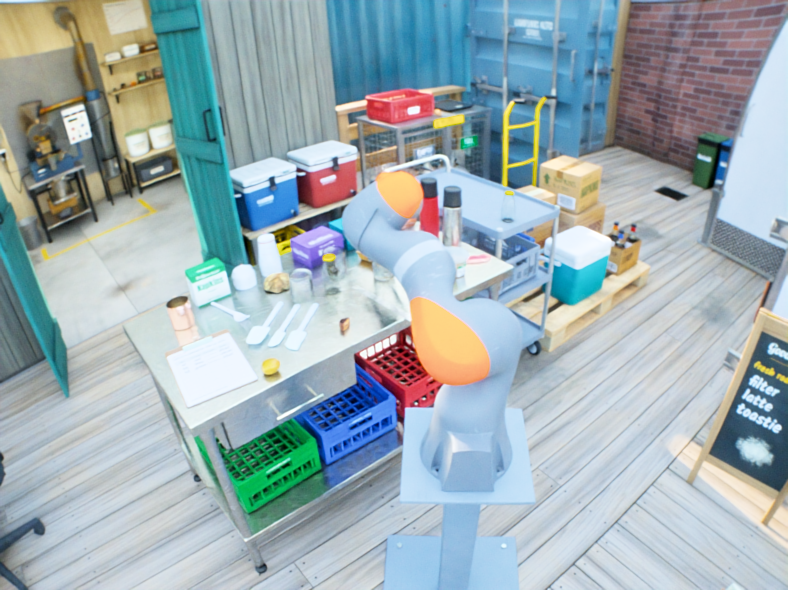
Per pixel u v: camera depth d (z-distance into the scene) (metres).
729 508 2.093
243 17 2.868
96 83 4.878
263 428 1.666
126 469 2.543
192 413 1.519
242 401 1.546
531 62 3.527
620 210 4.418
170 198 5.323
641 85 5.242
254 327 1.777
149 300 3.731
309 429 2.146
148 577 2.089
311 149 3.554
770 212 3.254
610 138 5.892
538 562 2.034
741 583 1.821
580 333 3.089
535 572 2.003
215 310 1.913
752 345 1.816
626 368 2.835
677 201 4.628
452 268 1.208
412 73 4.606
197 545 2.202
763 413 1.871
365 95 5.309
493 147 4.347
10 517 2.336
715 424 2.042
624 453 2.397
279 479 2.131
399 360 2.621
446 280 1.175
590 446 2.448
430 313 1.138
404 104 3.813
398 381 2.479
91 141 5.078
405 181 1.260
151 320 1.907
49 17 4.292
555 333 2.904
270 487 2.104
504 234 2.217
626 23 4.954
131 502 2.392
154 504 2.375
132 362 3.192
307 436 2.063
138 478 2.496
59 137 4.957
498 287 2.050
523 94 3.674
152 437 2.697
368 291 1.921
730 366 2.477
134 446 2.657
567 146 3.656
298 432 2.146
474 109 3.818
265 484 1.984
